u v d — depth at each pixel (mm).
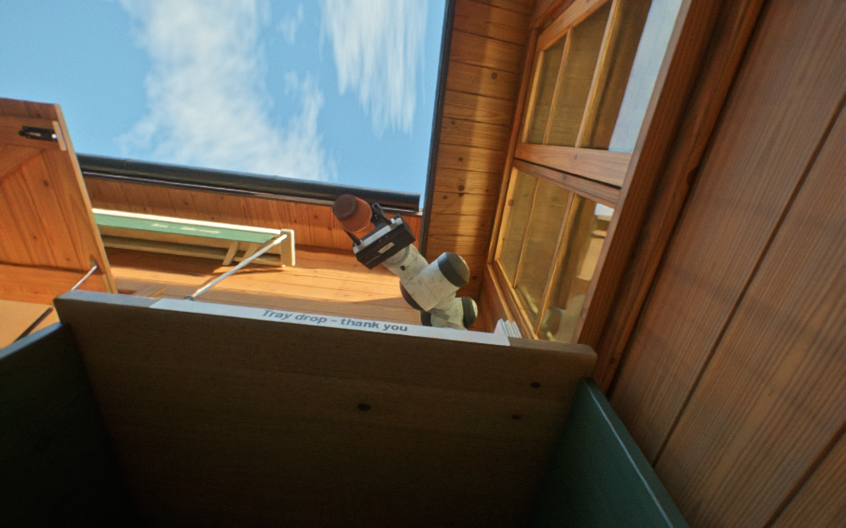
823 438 244
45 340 419
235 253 1757
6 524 399
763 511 278
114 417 511
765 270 299
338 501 576
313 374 474
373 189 1914
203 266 1675
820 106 270
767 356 289
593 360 459
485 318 1476
